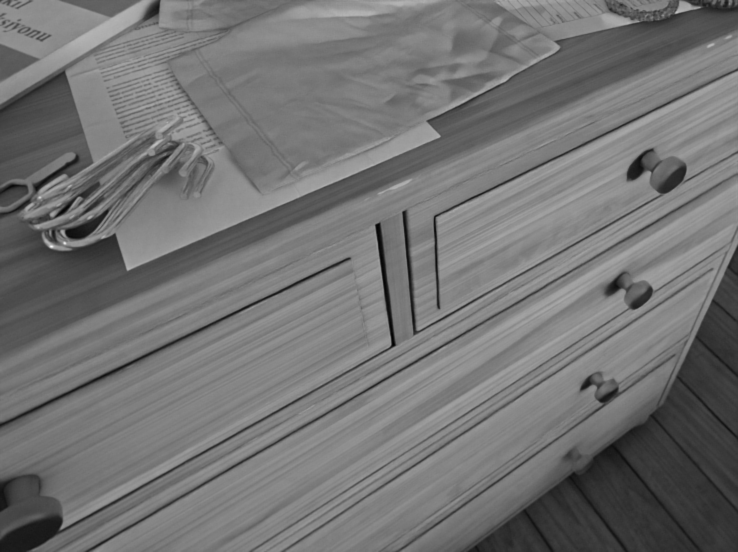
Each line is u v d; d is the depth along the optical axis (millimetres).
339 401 473
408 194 350
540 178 446
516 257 492
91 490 367
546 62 429
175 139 372
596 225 545
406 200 352
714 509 1032
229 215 326
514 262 495
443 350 513
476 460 712
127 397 340
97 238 302
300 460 486
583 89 405
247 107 391
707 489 1055
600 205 521
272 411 431
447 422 610
